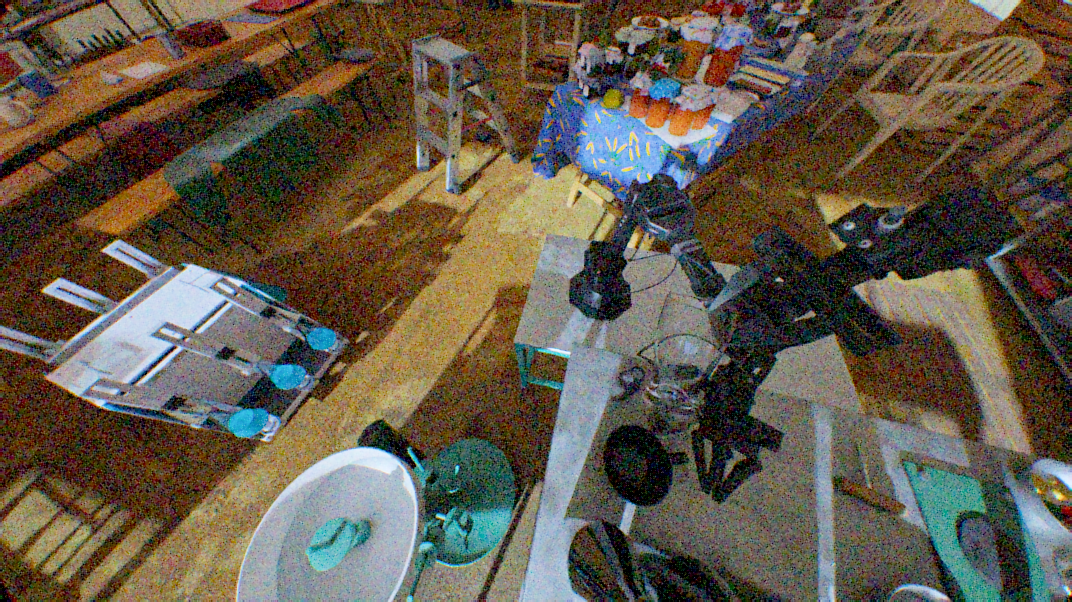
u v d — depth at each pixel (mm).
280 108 1867
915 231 252
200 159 1553
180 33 1600
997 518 461
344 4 4491
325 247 1848
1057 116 1609
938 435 534
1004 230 240
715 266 992
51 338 1494
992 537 444
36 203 2048
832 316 280
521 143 2557
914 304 1652
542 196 2157
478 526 1060
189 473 1180
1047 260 1842
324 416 1295
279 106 1881
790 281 327
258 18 1905
